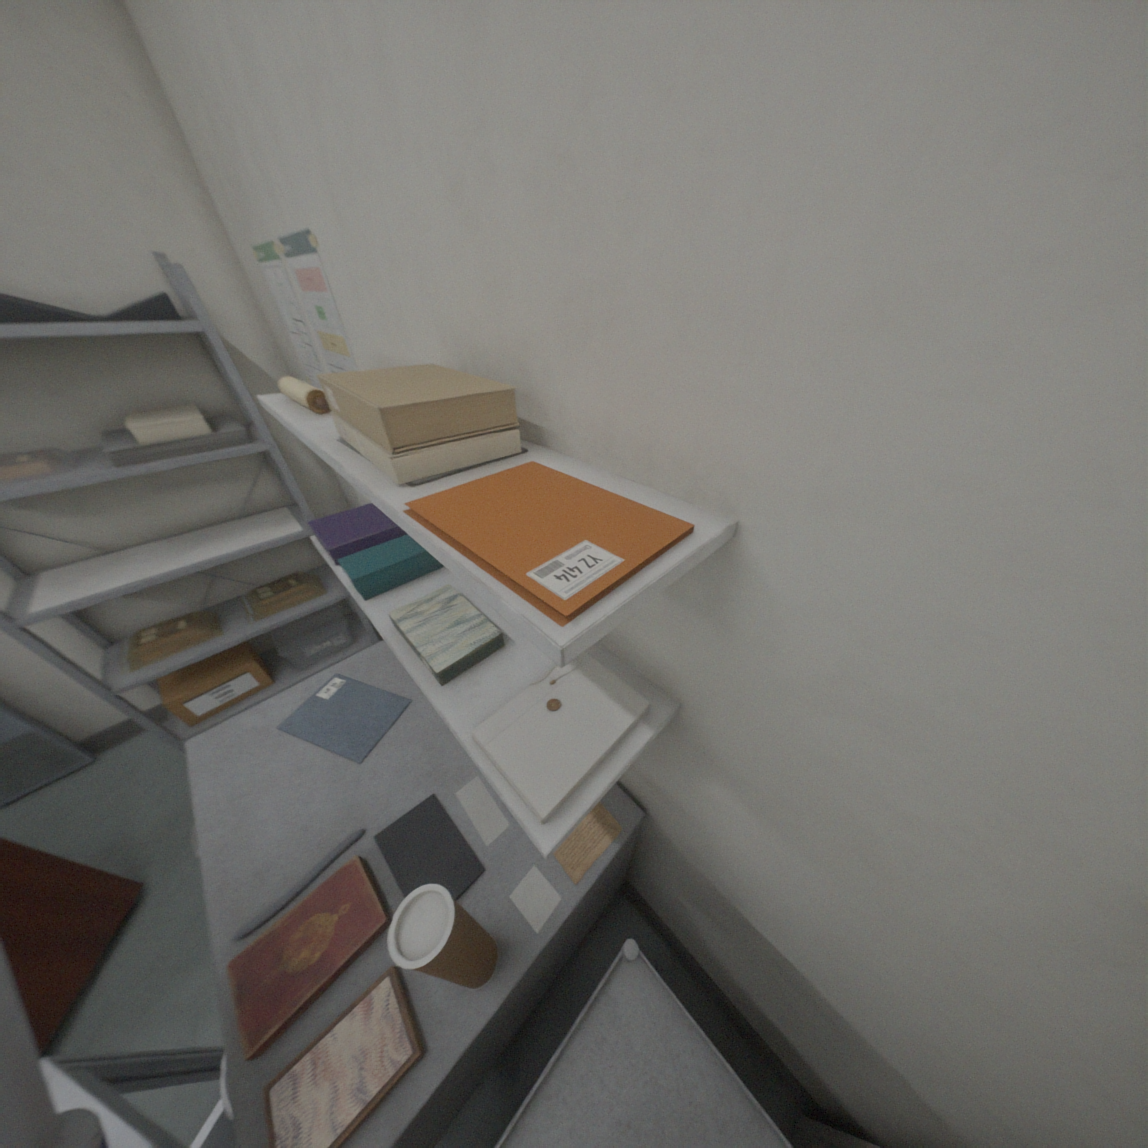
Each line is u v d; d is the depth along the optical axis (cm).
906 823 38.9
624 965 60.1
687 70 25.2
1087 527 21.5
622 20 26.5
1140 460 19.3
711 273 29.5
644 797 85.9
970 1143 55.4
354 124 53.2
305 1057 56.1
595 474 46.4
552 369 46.6
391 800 87.1
